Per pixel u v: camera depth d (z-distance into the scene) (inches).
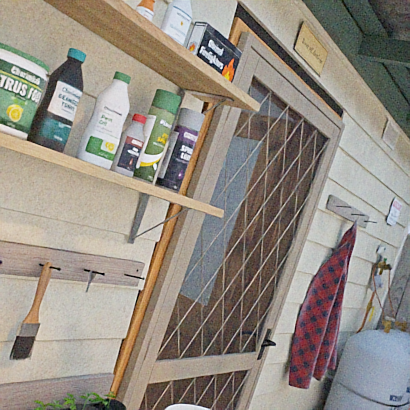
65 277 49.76
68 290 52.33
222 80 49.07
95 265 52.47
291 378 99.59
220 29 59.54
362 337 116.43
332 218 101.25
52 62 43.61
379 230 125.39
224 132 63.15
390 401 111.35
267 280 83.80
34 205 45.99
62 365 54.15
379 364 111.09
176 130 51.51
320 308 100.46
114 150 44.16
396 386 111.48
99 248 53.93
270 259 82.68
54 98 39.67
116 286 56.98
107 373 59.11
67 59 40.67
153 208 58.94
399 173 126.72
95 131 42.62
